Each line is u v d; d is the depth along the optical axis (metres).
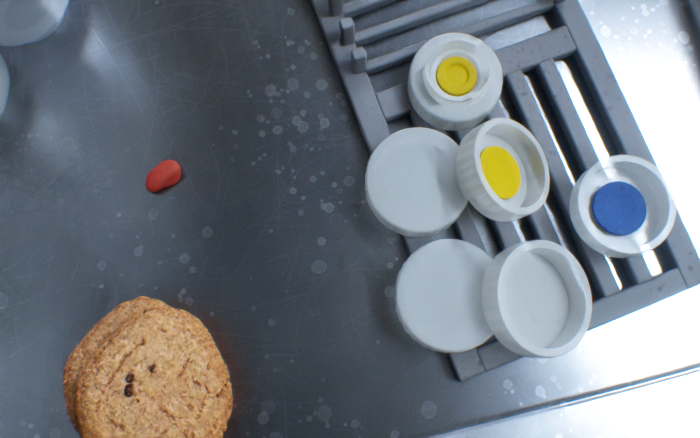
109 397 0.332
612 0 0.436
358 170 0.409
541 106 0.420
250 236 0.399
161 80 0.419
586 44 0.416
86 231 0.398
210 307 0.390
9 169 0.405
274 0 0.431
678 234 0.392
